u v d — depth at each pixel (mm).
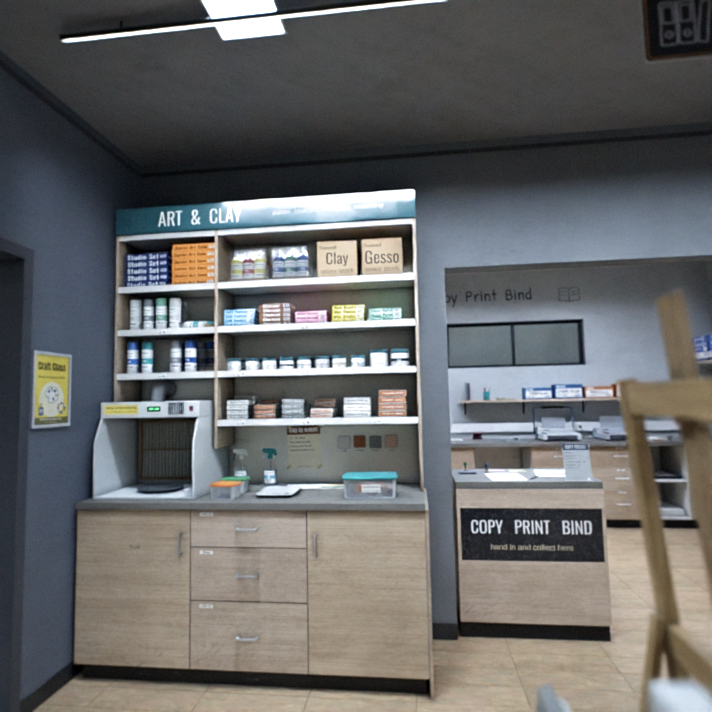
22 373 2377
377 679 2490
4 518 2321
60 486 2617
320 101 2767
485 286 6312
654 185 3069
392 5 2100
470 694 2447
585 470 3053
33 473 2436
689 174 3050
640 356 6030
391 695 2452
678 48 1605
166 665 2570
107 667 2656
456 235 3189
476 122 3012
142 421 3206
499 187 3180
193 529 2609
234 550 2575
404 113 2901
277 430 3200
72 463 2713
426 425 3119
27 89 2473
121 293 3130
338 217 2955
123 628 2612
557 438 5597
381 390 2917
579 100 2808
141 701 2444
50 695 2495
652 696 660
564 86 2677
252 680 2562
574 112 2926
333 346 3200
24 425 2379
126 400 3149
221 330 2999
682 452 5408
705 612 3301
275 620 2523
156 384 3159
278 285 2979
